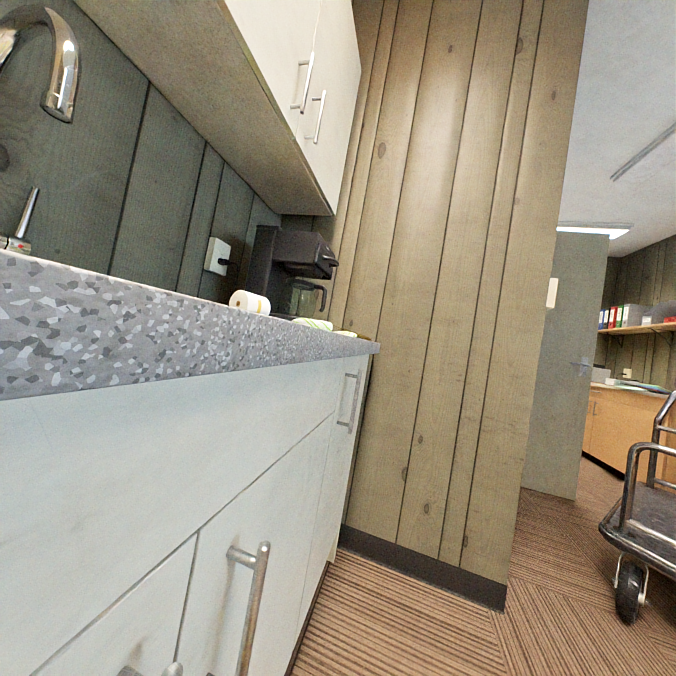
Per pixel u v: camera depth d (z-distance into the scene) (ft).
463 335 3.102
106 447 0.388
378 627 2.411
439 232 3.281
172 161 2.143
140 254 2.015
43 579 0.338
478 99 3.297
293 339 0.695
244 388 0.712
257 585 0.718
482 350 3.035
